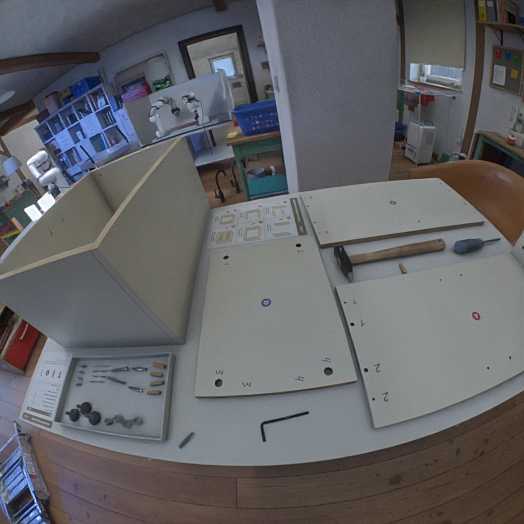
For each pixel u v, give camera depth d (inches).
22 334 54.95
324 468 29.27
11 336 51.89
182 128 107.31
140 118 99.53
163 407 13.65
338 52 26.31
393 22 20.75
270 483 29.23
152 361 17.15
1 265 13.61
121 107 112.09
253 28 95.96
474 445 23.00
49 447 35.85
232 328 17.36
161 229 17.04
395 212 22.75
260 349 15.70
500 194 33.05
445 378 10.99
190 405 14.30
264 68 115.21
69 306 13.79
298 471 29.84
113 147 122.84
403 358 12.79
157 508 27.40
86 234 25.37
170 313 16.47
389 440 10.18
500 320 11.86
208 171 125.72
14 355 50.68
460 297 14.28
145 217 14.85
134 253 13.10
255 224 27.10
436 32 51.05
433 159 91.97
